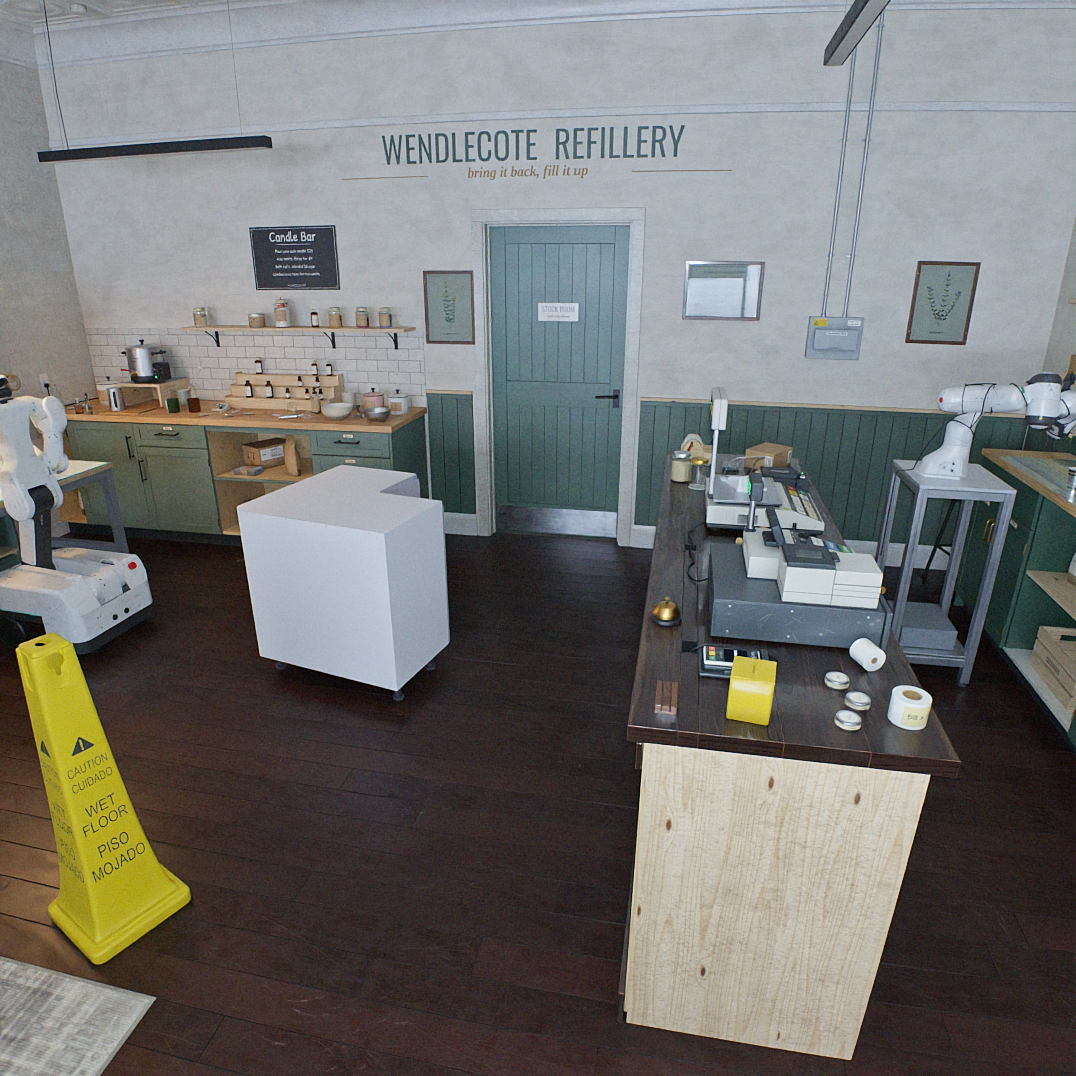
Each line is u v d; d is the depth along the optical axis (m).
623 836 2.444
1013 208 3.820
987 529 3.692
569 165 4.198
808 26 3.716
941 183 3.850
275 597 3.200
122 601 3.670
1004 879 2.240
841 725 1.469
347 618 3.071
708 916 1.641
